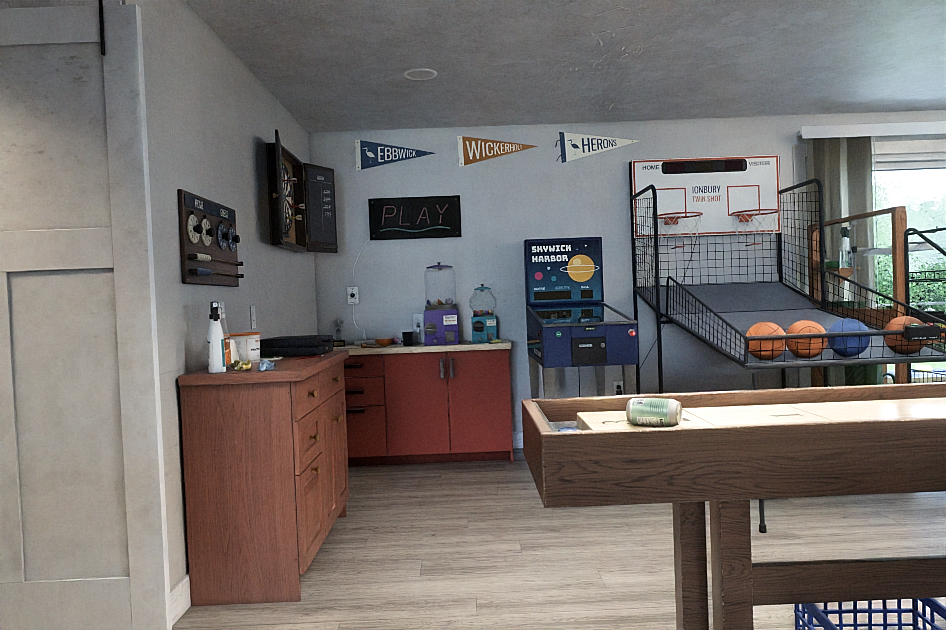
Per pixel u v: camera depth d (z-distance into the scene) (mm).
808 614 1848
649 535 3133
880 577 1743
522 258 5032
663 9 3058
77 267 2239
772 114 4987
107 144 2231
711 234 4972
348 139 4996
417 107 4451
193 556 2567
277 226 3877
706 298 4703
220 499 2563
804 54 3724
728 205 4969
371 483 4227
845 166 4924
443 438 4604
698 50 3598
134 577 2265
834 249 4915
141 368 2250
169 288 2531
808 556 2818
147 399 2252
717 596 1596
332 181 4664
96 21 2222
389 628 2337
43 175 2240
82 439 2262
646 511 3479
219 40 3174
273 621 2422
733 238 5048
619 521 3342
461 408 4600
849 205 4907
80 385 2257
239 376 2542
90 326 2253
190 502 2562
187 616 2489
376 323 5030
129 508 2260
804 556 2820
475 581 2698
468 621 2365
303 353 3246
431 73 3787
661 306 4577
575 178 5023
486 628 2310
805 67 3946
